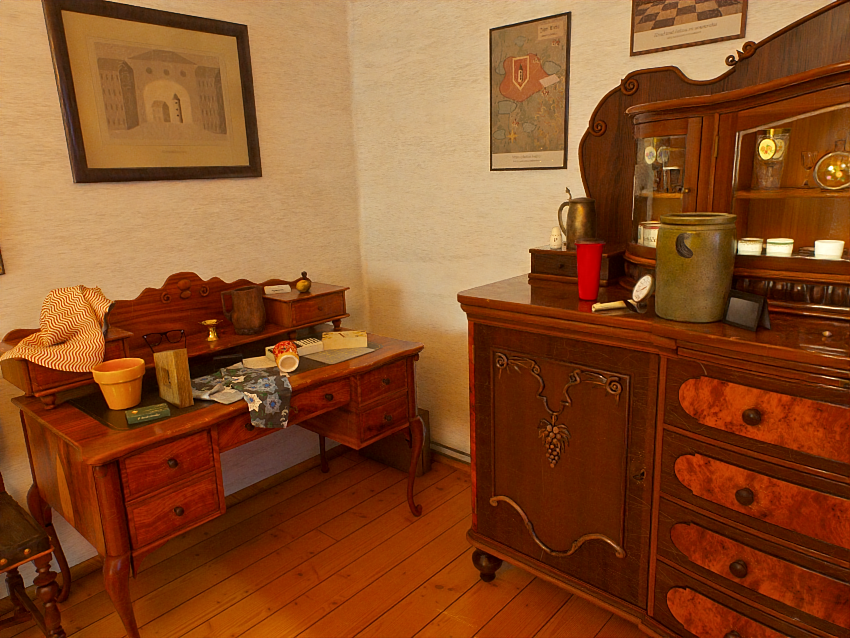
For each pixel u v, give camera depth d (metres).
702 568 1.552
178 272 2.369
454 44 2.547
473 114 2.551
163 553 2.430
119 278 2.287
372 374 2.295
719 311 1.493
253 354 2.386
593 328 1.641
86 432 1.710
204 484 1.832
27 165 2.029
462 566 2.279
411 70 2.725
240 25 2.481
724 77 1.869
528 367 1.833
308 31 2.756
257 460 2.852
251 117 2.569
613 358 1.645
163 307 2.333
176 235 2.426
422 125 2.745
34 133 2.032
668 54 1.999
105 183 2.210
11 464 2.110
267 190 2.704
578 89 2.224
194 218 2.472
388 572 2.260
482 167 2.572
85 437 1.677
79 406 1.906
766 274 1.572
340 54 2.901
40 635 2.027
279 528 2.566
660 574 1.655
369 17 2.831
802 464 1.337
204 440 1.813
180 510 1.756
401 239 2.972
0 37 1.935
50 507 2.058
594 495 1.767
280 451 2.944
